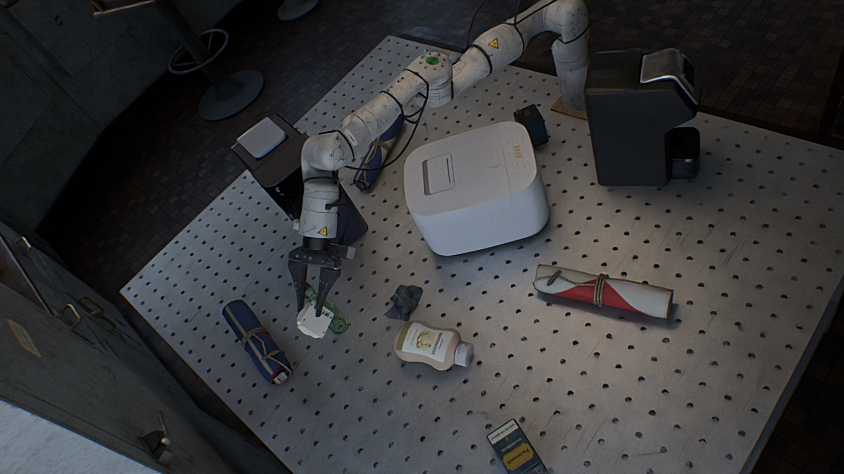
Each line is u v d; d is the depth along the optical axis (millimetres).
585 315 1308
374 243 1637
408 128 1896
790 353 1124
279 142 1494
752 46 2703
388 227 1658
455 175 1419
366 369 1399
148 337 2779
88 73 3758
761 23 2776
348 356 1437
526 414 1216
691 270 1295
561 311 1332
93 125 3866
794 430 1713
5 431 836
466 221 1389
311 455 1310
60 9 3458
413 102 1970
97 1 3133
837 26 2615
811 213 1285
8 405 824
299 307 1234
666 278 1302
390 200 1721
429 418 1276
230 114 3719
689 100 1250
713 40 2806
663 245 1354
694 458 1068
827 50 2549
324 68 3737
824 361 1800
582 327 1293
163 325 1700
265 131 1532
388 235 1639
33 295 1762
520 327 1339
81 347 1381
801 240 1255
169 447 1250
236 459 1651
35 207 3470
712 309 1227
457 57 2046
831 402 1726
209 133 3693
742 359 1147
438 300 1454
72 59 3588
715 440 1075
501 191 1348
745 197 1362
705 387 1138
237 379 1500
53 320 1385
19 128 3317
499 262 1466
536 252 1450
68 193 3653
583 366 1240
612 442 1131
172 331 1674
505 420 1222
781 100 2463
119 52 3879
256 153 1485
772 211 1318
